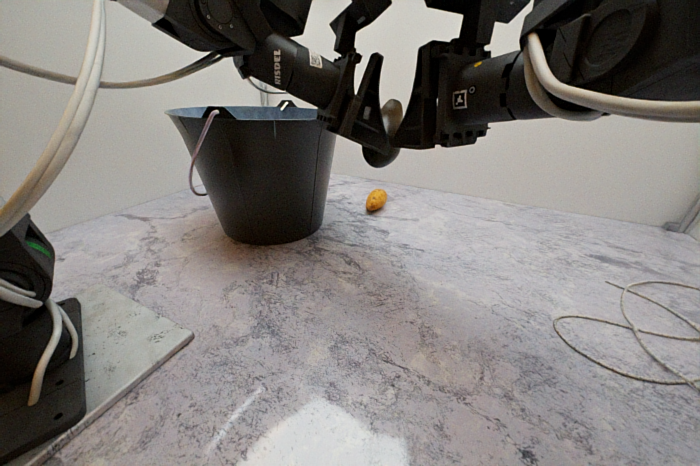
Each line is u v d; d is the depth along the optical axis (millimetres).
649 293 433
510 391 281
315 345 324
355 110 319
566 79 155
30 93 478
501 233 604
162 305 374
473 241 567
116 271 438
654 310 398
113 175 619
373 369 299
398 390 279
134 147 644
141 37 606
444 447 235
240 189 444
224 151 406
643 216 668
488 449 235
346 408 261
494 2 240
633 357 324
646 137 606
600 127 631
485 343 335
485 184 791
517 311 387
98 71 145
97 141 578
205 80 766
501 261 502
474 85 241
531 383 290
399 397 272
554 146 683
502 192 781
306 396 270
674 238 610
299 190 477
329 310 376
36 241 251
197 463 219
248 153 406
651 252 550
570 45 152
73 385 252
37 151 502
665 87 132
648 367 312
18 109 470
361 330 347
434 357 315
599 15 140
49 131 510
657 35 121
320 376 289
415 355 316
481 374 298
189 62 714
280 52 295
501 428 250
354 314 371
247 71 302
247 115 627
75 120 130
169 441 232
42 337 253
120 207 646
